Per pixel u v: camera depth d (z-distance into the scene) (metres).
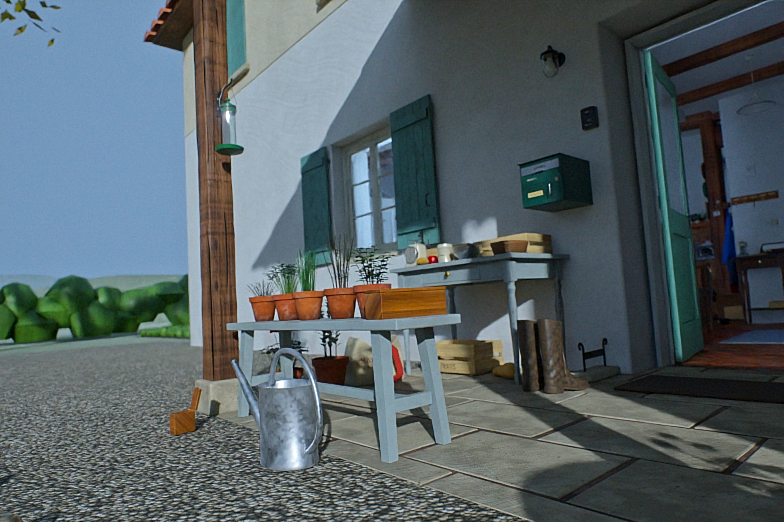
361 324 1.670
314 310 2.149
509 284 2.843
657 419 1.883
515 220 3.530
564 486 1.293
